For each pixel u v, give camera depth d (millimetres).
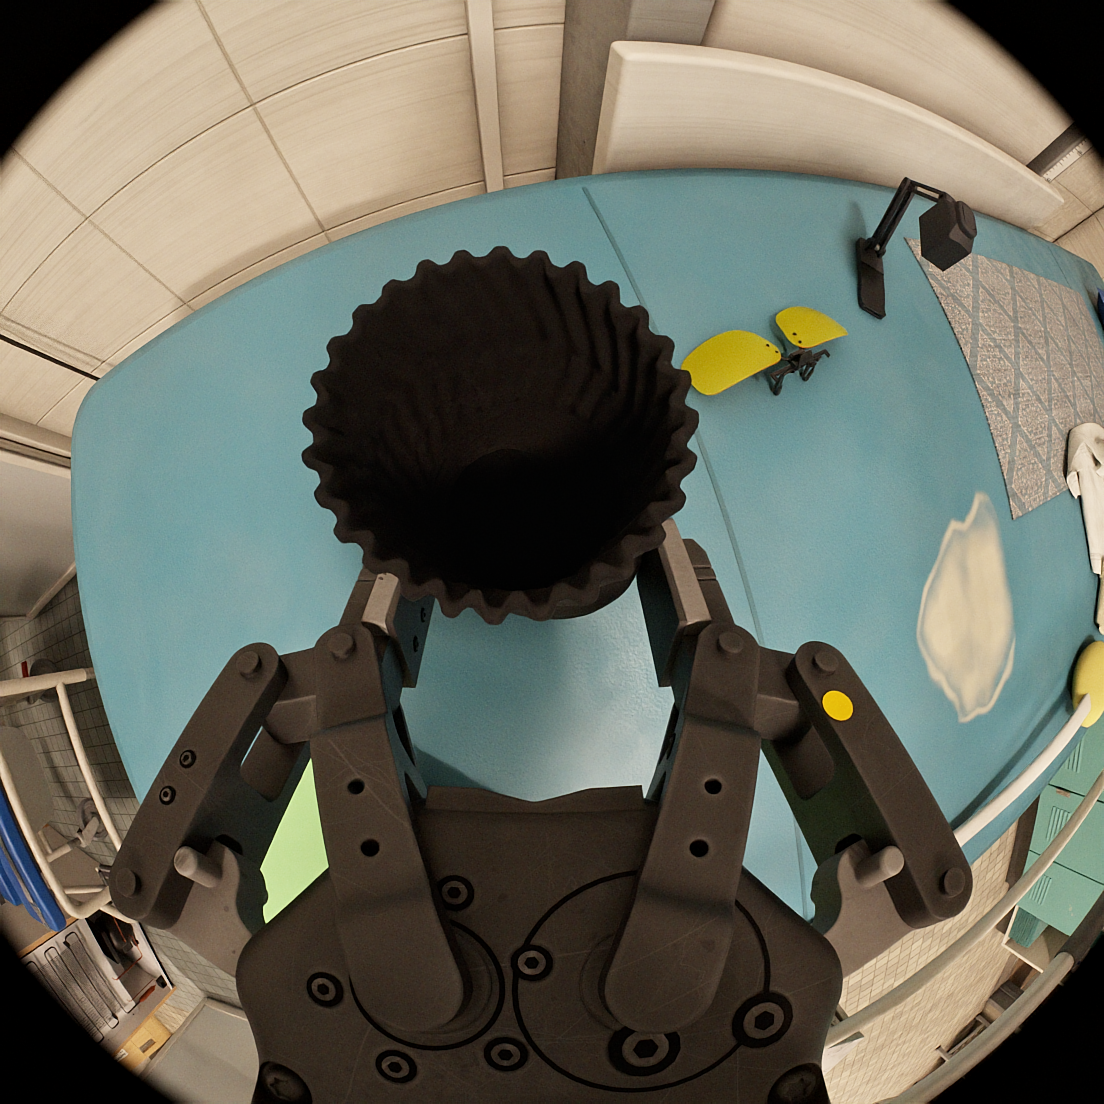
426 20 181
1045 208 241
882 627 243
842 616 242
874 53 146
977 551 250
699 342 251
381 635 85
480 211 254
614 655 237
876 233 242
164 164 200
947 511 251
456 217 253
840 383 254
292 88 202
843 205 269
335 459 58
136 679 224
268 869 201
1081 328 287
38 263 178
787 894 228
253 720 64
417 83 250
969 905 750
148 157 180
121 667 223
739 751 56
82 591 226
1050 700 245
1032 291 280
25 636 716
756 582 242
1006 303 273
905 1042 681
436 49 217
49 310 241
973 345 263
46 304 231
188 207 266
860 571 245
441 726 231
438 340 70
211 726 60
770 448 248
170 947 661
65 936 335
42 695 619
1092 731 500
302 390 241
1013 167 193
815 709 68
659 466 63
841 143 239
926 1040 674
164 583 230
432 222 253
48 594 690
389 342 61
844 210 269
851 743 60
